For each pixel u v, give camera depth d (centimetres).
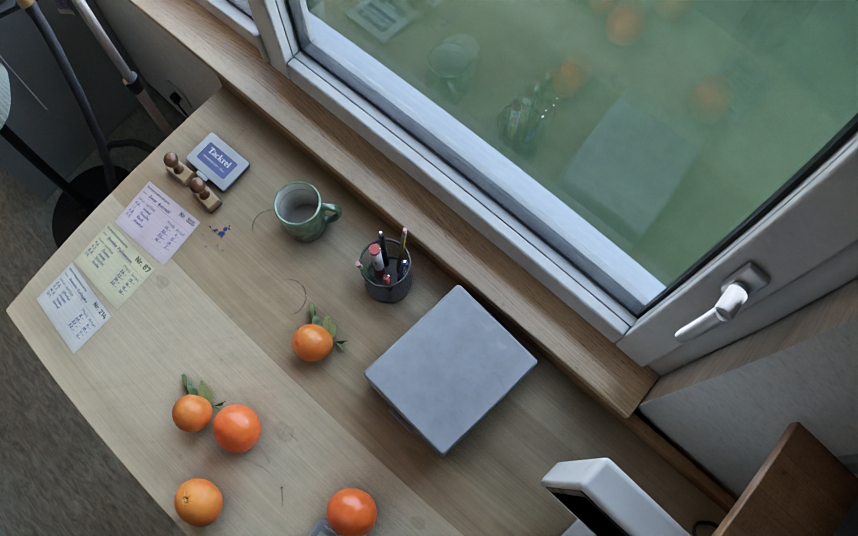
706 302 68.5
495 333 99.2
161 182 120.9
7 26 153.2
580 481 69.5
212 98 126.2
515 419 107.7
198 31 122.7
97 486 189.4
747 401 70.9
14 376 199.6
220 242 117.2
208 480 104.9
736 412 75.5
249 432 100.8
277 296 114.2
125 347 111.6
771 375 62.0
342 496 97.9
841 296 50.9
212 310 113.5
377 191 111.9
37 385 198.8
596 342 104.0
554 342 104.1
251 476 105.2
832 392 54.8
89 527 185.3
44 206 218.0
